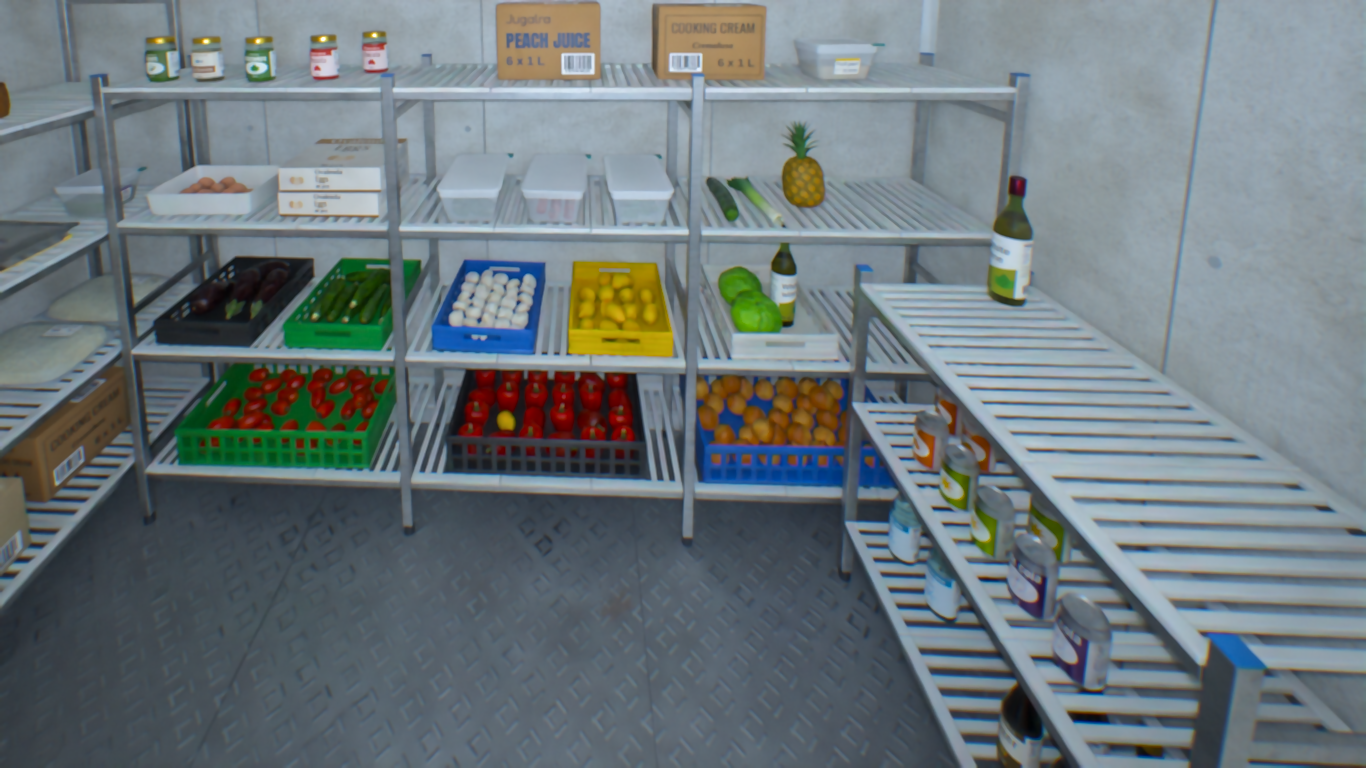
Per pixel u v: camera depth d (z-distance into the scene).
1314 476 0.908
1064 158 1.375
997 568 1.088
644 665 1.399
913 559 1.431
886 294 1.418
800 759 1.229
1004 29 1.569
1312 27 0.908
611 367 1.625
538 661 1.410
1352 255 0.862
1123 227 1.226
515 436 1.769
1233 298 1.020
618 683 1.364
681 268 2.049
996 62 1.600
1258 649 0.670
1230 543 0.797
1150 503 1.170
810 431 1.841
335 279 1.905
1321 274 0.898
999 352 1.197
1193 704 0.884
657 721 1.294
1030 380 1.114
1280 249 0.951
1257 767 0.813
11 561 1.463
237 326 1.682
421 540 1.716
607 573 1.616
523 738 1.267
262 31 2.011
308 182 1.655
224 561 1.659
